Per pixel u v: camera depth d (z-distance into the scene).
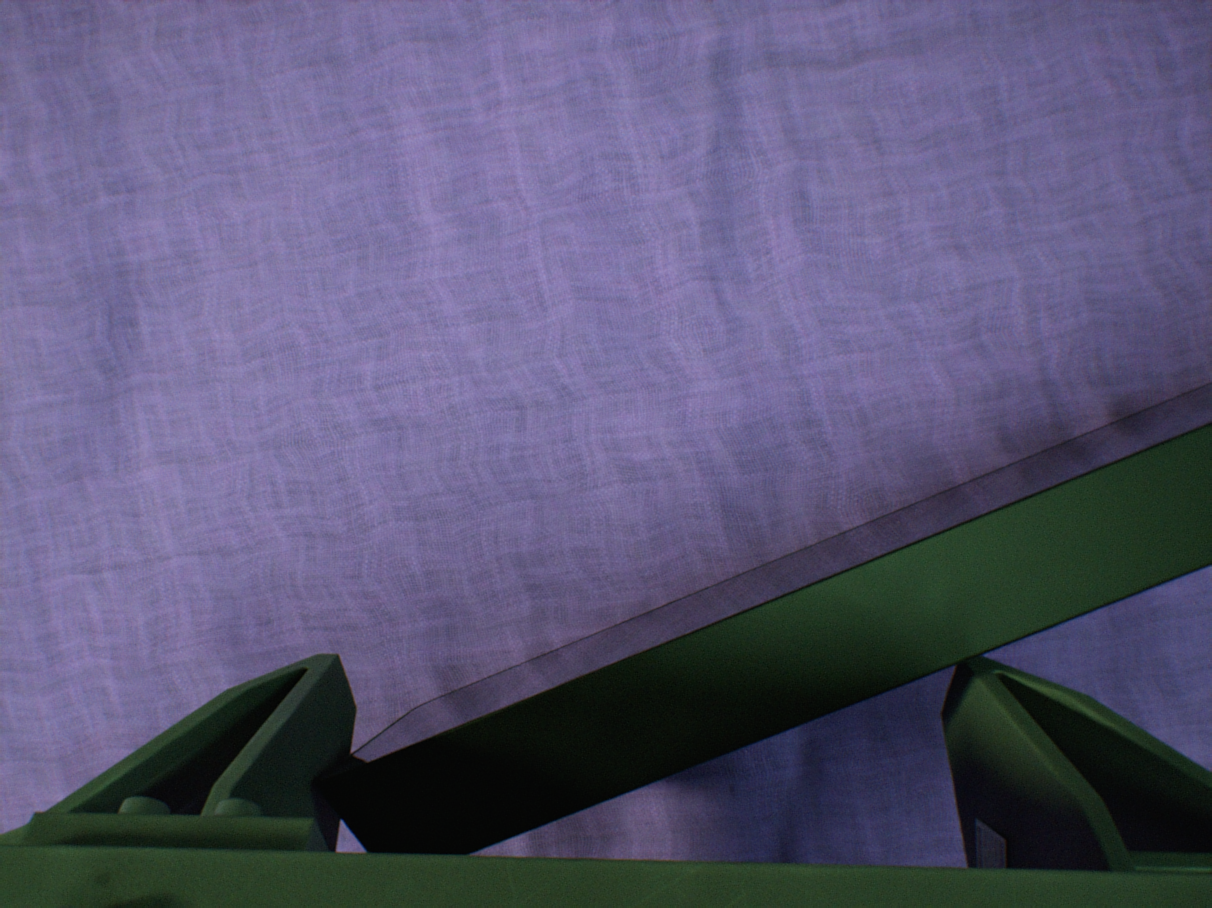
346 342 0.195
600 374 0.190
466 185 0.193
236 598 0.198
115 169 0.200
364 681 0.195
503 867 0.073
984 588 0.121
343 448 0.196
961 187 0.184
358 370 0.195
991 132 0.183
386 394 0.195
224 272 0.198
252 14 0.197
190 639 0.199
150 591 0.200
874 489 0.185
